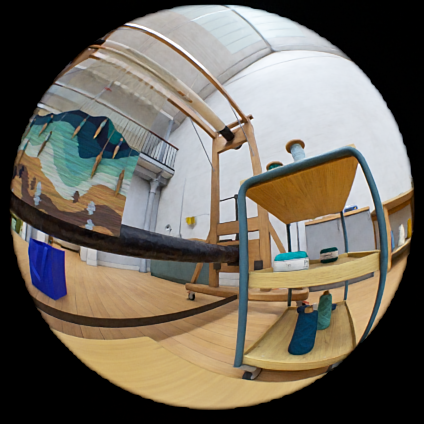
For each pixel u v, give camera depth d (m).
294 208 0.583
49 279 0.368
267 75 3.584
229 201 3.075
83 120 0.361
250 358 0.238
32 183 0.179
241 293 0.326
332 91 1.886
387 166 0.966
